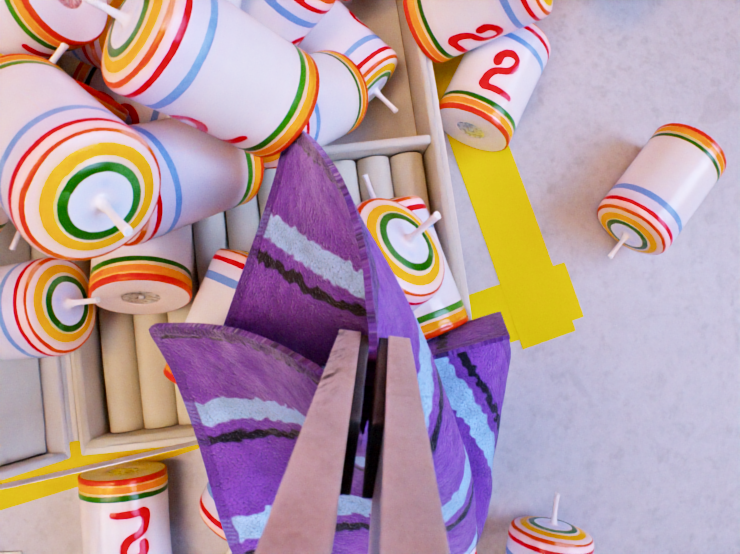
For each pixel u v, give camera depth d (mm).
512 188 296
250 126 175
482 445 243
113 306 226
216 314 218
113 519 232
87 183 135
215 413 194
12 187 128
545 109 302
